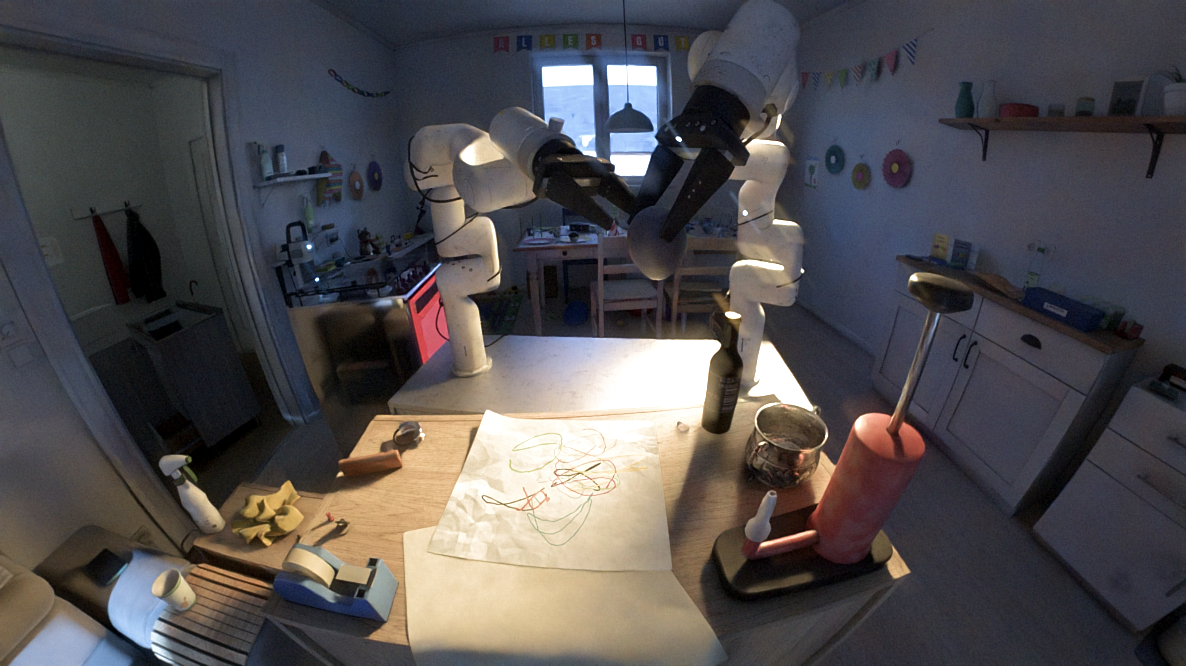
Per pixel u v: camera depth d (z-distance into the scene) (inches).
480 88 126.48
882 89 73.47
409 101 126.07
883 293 88.92
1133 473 19.00
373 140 110.98
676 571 14.39
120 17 22.34
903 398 10.49
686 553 15.21
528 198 22.23
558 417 25.65
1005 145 43.31
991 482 41.12
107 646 12.75
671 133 13.24
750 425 23.36
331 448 69.18
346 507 17.52
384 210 123.70
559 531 16.84
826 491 13.45
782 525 14.87
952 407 52.23
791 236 28.64
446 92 126.02
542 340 48.31
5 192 14.66
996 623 24.75
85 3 17.39
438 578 14.15
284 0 54.12
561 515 17.77
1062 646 18.36
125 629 14.27
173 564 20.43
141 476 31.26
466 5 91.48
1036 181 38.56
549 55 126.10
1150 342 22.10
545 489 19.48
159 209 82.94
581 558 15.36
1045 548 29.97
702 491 18.67
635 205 14.72
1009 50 35.94
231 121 48.89
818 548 13.15
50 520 17.74
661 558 15.07
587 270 159.38
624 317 129.85
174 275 92.33
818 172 112.84
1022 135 39.09
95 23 19.32
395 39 107.73
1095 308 27.12
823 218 114.61
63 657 9.44
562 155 16.29
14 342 16.61
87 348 52.46
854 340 103.04
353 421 58.35
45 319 20.07
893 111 72.01
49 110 39.62
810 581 11.94
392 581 13.17
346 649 12.94
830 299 115.74
